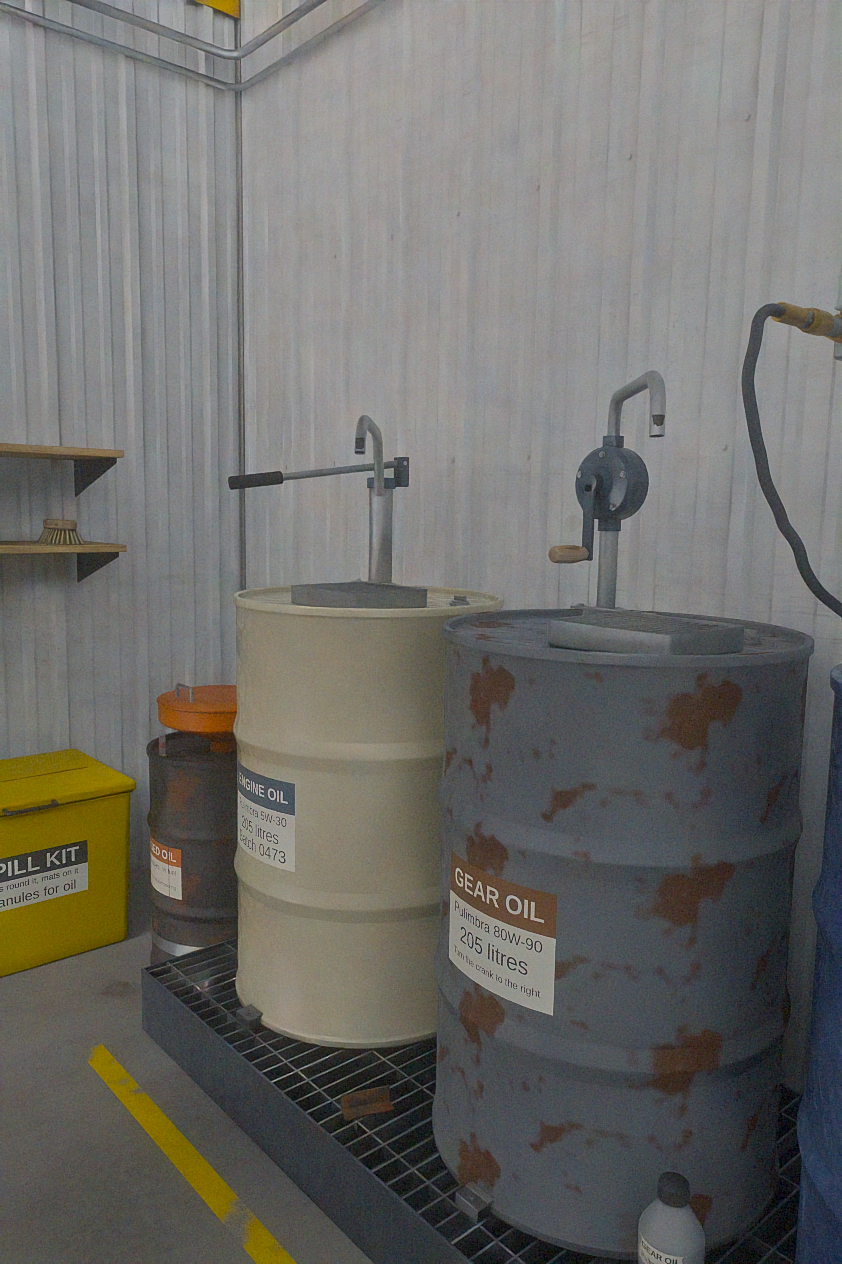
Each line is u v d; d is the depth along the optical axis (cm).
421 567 255.7
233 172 307.6
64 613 285.7
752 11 174.1
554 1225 137.3
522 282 220.4
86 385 284.6
